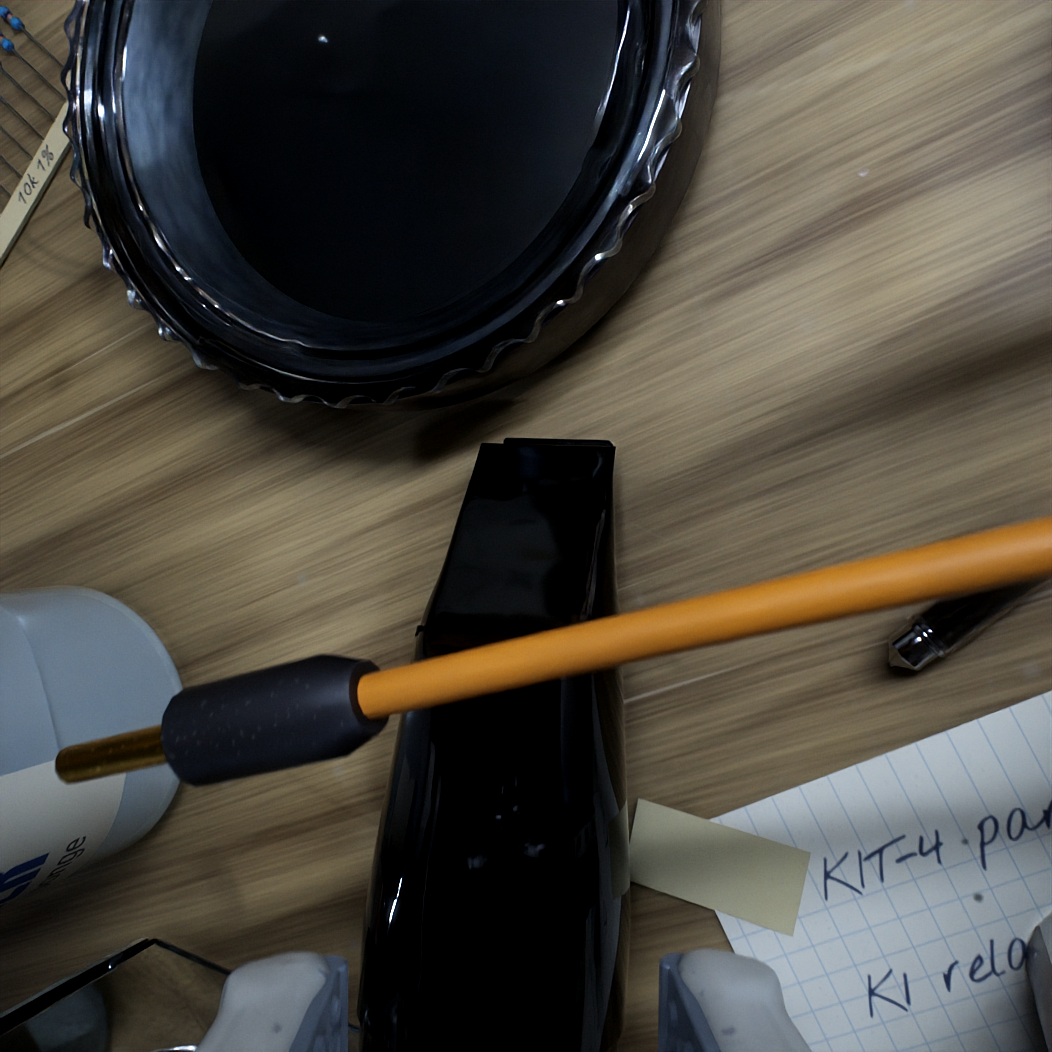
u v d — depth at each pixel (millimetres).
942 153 151
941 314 152
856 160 155
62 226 212
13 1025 179
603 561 156
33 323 216
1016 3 146
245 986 106
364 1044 151
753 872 164
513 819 141
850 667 159
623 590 171
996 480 150
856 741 159
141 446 207
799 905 162
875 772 157
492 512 165
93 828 182
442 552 183
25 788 163
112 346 208
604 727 149
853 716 159
